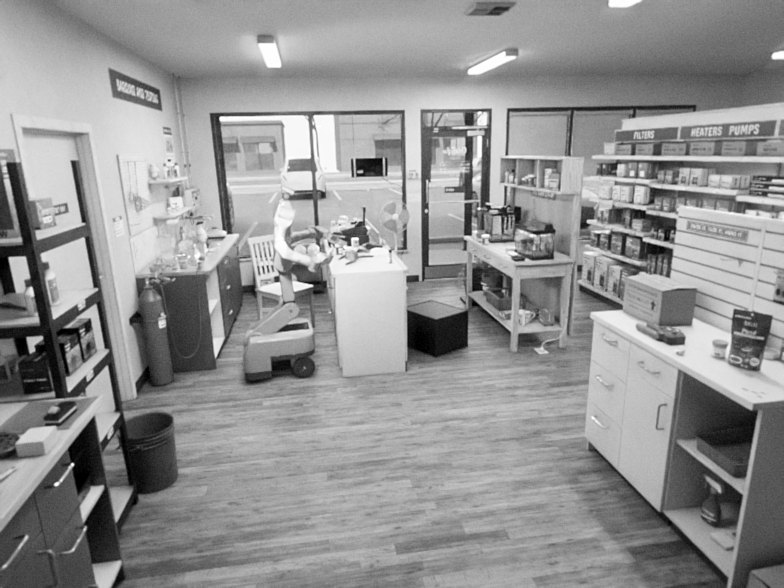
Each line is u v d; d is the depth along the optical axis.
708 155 4.648
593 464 3.120
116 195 4.046
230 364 4.751
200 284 4.439
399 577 2.334
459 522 2.666
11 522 1.511
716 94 7.508
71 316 2.252
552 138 7.355
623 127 6.366
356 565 2.408
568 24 4.108
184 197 5.949
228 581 2.338
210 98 6.521
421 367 4.572
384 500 2.849
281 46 4.652
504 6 3.451
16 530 1.533
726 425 2.477
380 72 6.356
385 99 6.839
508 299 5.411
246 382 4.367
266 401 4.023
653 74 7.247
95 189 3.674
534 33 4.400
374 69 6.109
